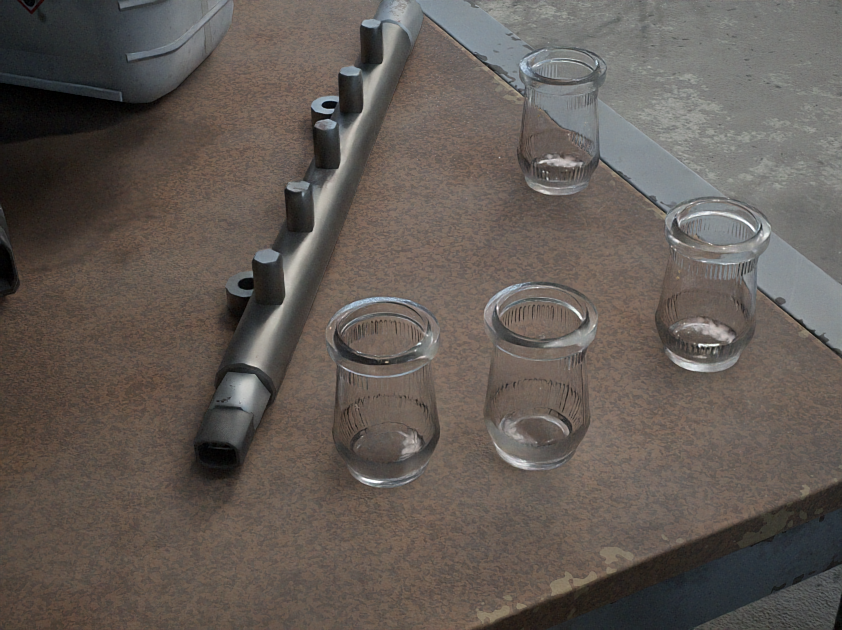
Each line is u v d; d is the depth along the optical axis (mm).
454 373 648
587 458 601
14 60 839
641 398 632
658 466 596
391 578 548
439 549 560
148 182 785
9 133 830
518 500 581
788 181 1136
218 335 673
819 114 1222
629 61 1308
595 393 635
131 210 763
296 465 600
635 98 1251
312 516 575
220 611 536
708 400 630
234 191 777
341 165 745
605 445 607
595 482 589
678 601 584
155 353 663
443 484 589
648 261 717
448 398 633
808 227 1082
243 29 939
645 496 582
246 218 755
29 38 825
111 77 824
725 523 569
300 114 845
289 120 840
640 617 577
